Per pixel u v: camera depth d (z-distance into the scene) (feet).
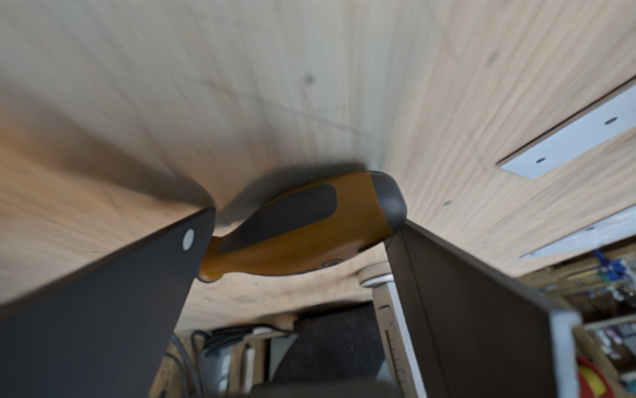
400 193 0.238
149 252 0.173
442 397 0.174
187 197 0.292
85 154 0.214
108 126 0.194
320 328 1.151
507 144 0.310
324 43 0.168
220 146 0.232
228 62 0.168
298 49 0.169
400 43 0.177
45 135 0.192
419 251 0.217
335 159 0.278
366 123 0.238
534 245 0.892
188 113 0.197
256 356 2.694
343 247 0.225
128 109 0.185
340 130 0.240
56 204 0.263
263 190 0.306
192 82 0.176
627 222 0.785
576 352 8.083
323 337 1.125
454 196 0.416
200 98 0.187
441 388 0.175
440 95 0.224
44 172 0.223
